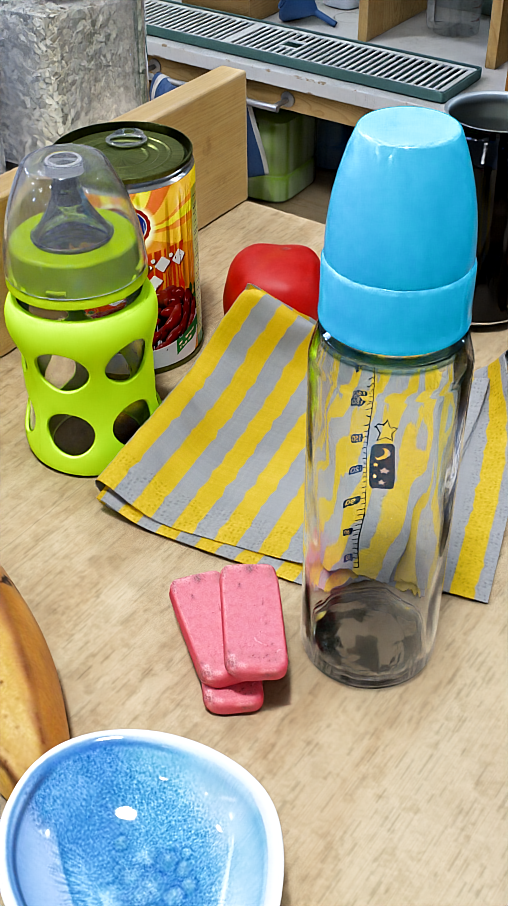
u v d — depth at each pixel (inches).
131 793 14.42
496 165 21.94
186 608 16.98
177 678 16.91
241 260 22.77
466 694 16.63
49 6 26.25
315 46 86.37
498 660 17.14
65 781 14.29
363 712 16.38
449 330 12.95
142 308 19.22
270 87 86.27
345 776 15.51
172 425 20.52
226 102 27.35
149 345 19.90
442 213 12.02
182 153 21.71
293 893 14.15
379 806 15.13
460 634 17.57
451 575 18.45
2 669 15.37
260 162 89.91
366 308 12.67
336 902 14.05
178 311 22.76
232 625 16.15
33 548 19.19
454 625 17.72
